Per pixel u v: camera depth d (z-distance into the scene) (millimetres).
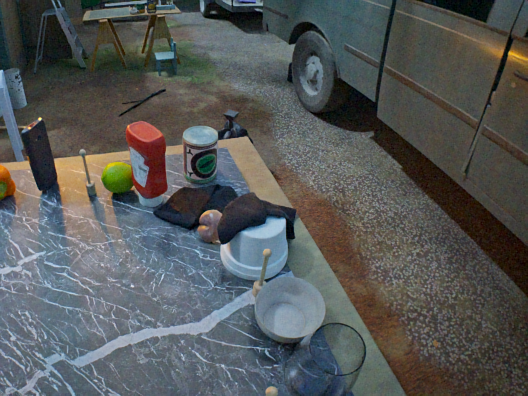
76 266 520
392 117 1990
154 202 649
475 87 1294
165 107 3299
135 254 547
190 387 340
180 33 5740
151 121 3061
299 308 430
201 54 4705
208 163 693
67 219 621
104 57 4721
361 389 310
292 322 412
